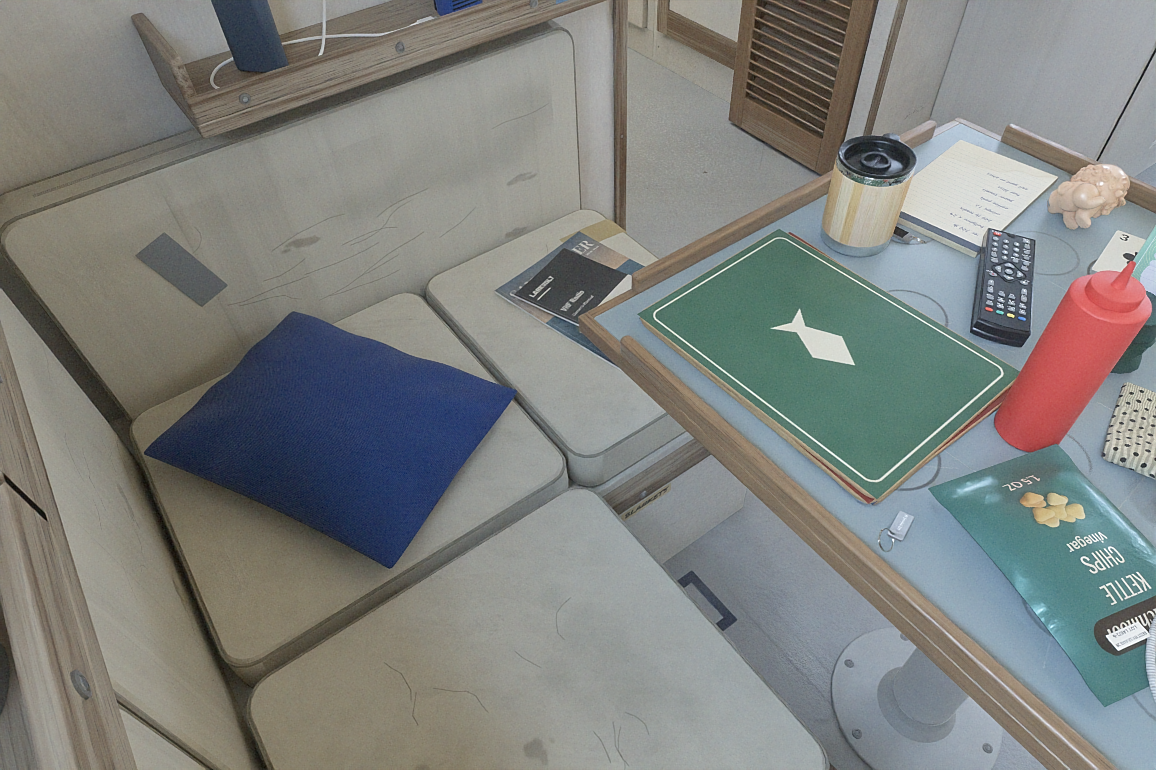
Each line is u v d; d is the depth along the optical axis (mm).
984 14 1916
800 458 676
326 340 1059
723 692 811
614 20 1322
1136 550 569
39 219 904
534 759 773
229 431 962
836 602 1347
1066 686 538
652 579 903
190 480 1023
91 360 1046
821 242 874
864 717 1208
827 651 1289
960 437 684
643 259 1294
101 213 939
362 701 819
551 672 831
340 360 1026
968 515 598
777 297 798
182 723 655
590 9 1287
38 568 339
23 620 309
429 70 1095
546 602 885
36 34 869
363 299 1253
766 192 2167
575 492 990
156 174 952
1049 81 1864
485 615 878
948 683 1051
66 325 997
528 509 1011
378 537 881
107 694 336
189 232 1015
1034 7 1814
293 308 1183
